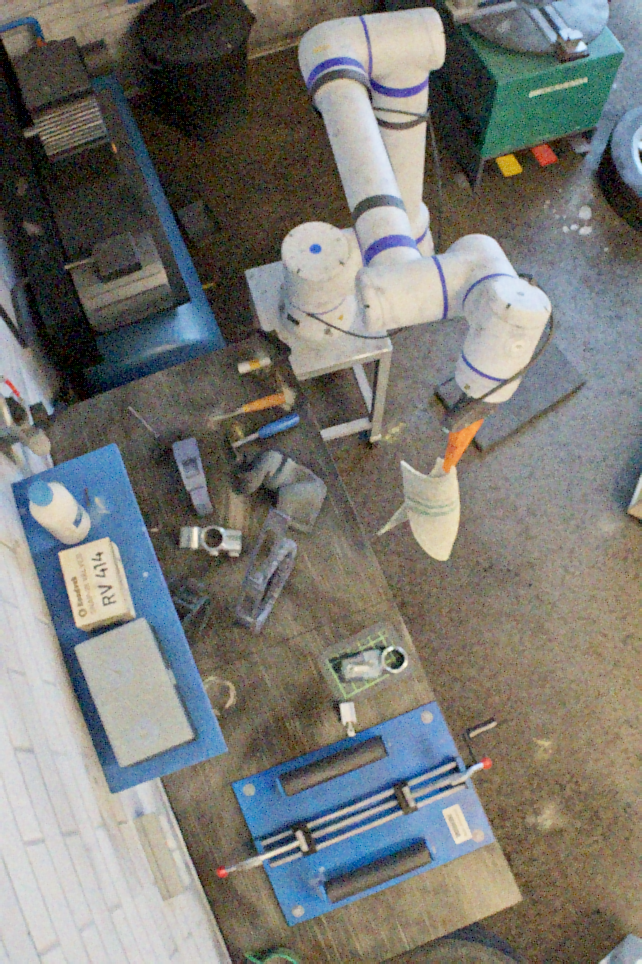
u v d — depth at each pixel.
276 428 2.033
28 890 0.853
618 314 3.117
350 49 1.530
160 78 3.100
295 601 1.935
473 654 2.750
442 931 1.721
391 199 1.402
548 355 3.020
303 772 1.732
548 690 2.714
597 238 3.216
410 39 1.546
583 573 2.828
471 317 1.315
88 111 2.323
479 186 3.283
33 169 2.318
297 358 2.276
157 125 3.378
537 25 2.664
